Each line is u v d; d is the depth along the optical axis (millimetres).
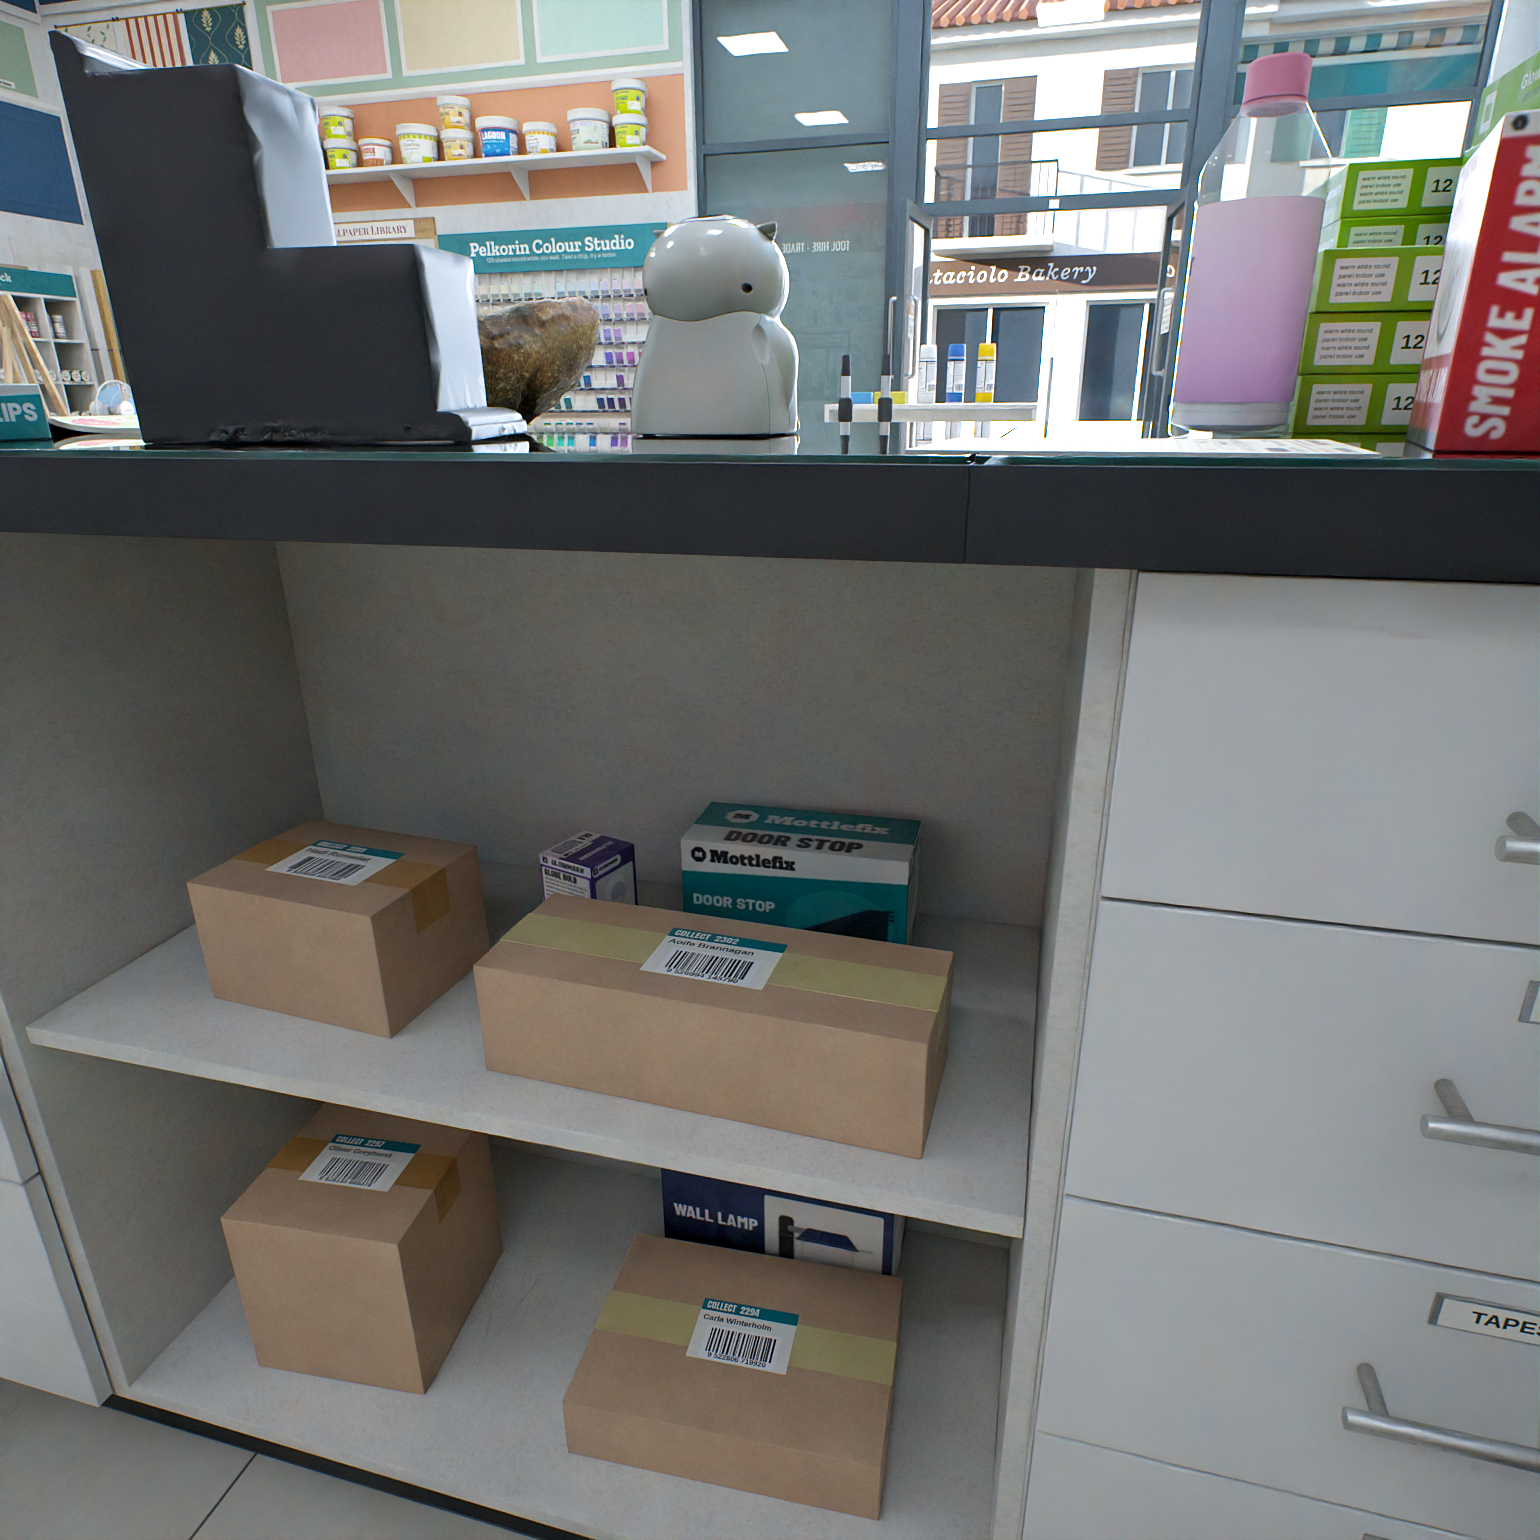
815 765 1051
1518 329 442
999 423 3856
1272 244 574
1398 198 751
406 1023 890
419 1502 1036
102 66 614
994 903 1051
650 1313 1037
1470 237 460
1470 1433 608
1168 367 6021
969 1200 693
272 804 1165
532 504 539
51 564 883
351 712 1187
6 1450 1091
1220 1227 606
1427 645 468
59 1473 1067
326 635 1159
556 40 6965
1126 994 569
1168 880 540
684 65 6808
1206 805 521
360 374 646
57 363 7693
